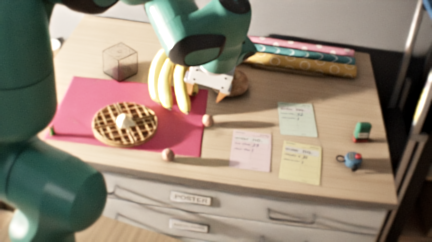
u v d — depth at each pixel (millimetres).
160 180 1348
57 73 1625
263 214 1373
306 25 1894
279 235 1411
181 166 1345
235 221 1398
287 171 1363
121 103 1510
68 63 1676
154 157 1362
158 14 1010
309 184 1331
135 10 1937
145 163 1341
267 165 1376
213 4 988
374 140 1497
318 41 1922
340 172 1376
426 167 1726
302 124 1530
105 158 1340
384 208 1304
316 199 1309
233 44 1038
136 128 1429
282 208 1354
